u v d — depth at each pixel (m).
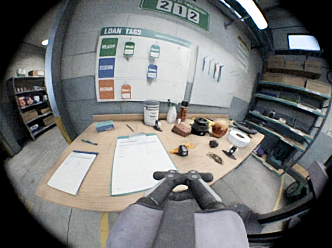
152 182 0.184
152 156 0.287
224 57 0.602
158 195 0.050
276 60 0.505
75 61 0.256
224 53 0.576
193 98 0.715
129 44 0.333
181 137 0.452
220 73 0.649
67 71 0.259
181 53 0.479
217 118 0.955
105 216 0.256
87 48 0.250
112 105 0.522
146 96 0.571
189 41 0.435
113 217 0.275
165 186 0.064
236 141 0.392
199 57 0.532
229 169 0.235
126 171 0.203
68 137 0.377
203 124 0.470
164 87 0.583
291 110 0.569
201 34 0.423
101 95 0.446
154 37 0.362
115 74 0.419
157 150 0.324
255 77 0.964
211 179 0.076
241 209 0.311
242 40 0.515
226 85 0.778
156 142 0.377
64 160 0.147
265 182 0.523
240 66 0.724
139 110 0.618
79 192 0.088
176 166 0.257
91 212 0.231
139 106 0.603
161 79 0.545
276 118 0.888
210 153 0.332
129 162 0.240
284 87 0.569
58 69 0.203
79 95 0.382
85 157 0.198
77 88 0.353
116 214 0.311
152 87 0.553
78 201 0.066
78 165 0.157
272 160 0.712
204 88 0.701
